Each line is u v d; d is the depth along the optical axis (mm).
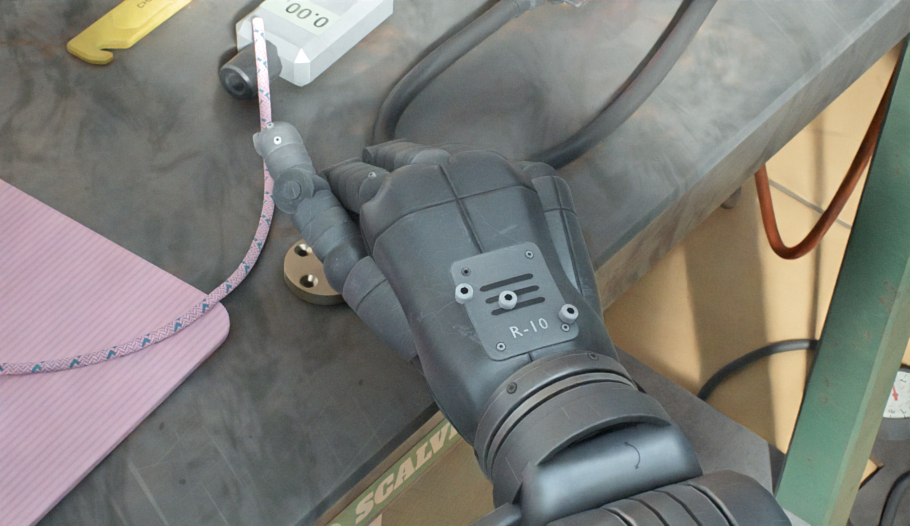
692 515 588
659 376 1613
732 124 870
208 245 800
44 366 740
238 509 708
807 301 2041
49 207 806
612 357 669
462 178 682
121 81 868
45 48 880
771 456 1560
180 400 742
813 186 2164
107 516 703
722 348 1988
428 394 751
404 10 913
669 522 585
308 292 777
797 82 893
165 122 850
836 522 1525
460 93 874
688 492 599
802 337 2005
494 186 682
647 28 914
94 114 852
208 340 760
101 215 809
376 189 681
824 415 1432
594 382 636
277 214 815
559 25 912
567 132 860
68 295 772
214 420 737
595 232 818
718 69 896
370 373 757
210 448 727
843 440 1433
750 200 2143
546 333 654
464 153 690
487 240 671
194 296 775
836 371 1397
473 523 618
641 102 868
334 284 693
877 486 1857
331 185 718
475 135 855
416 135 853
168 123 850
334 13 874
